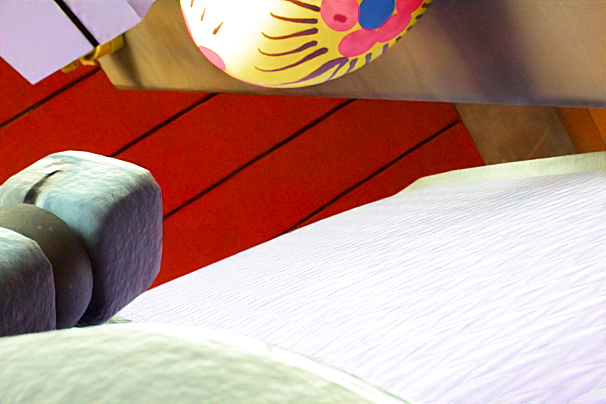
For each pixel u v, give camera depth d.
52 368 0.069
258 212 2.023
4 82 1.905
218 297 0.362
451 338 0.214
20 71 0.426
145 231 0.152
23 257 0.132
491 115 2.136
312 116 2.041
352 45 0.299
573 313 0.201
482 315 0.221
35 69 0.429
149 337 0.070
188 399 0.066
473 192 0.384
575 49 0.291
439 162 2.105
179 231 1.989
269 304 0.316
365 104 2.064
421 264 0.290
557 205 0.302
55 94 1.944
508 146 2.147
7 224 0.140
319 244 0.390
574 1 0.280
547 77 0.309
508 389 0.180
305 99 2.036
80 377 0.068
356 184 2.069
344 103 2.072
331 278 0.319
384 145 2.076
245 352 0.069
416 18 0.308
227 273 0.404
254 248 0.451
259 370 0.067
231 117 2.004
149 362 0.068
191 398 0.066
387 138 2.077
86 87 1.939
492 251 0.274
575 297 0.210
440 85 0.365
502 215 0.317
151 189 0.152
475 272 0.259
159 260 0.157
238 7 0.291
